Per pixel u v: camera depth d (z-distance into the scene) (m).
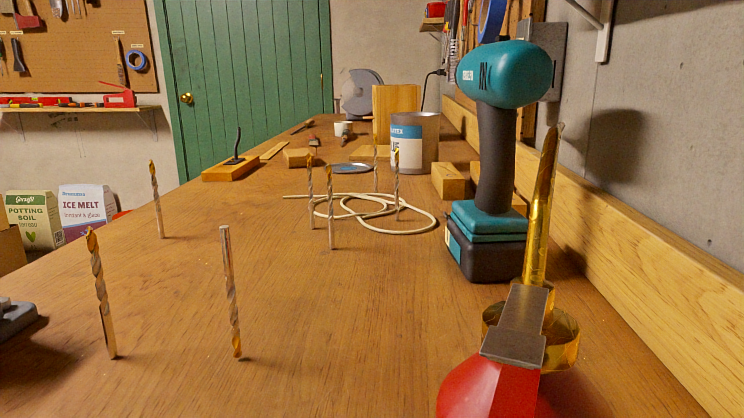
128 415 0.322
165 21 2.879
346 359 0.377
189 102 3.010
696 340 0.325
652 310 0.380
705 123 0.349
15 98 3.021
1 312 0.421
